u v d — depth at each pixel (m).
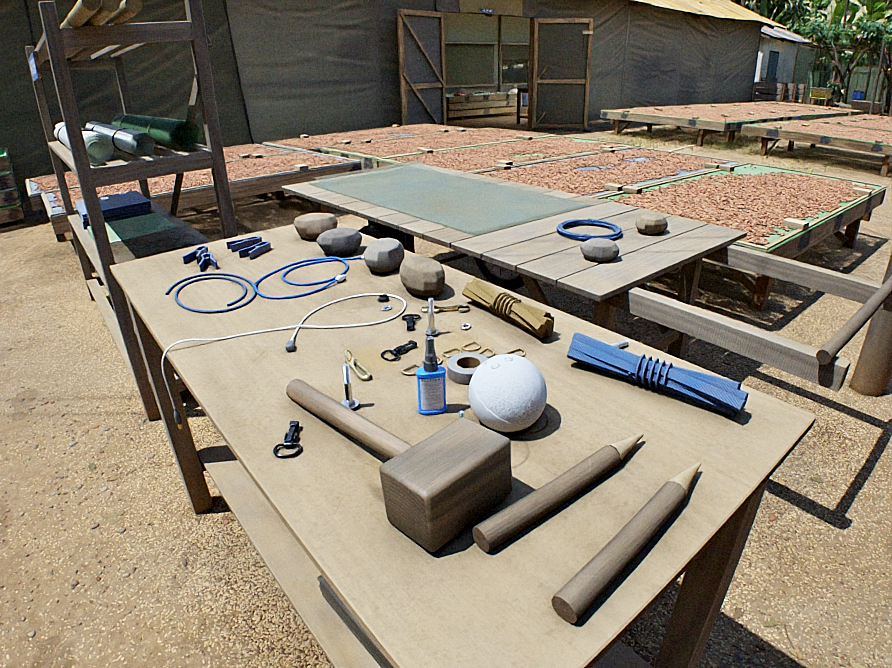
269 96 7.547
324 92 8.043
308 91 7.881
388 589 0.476
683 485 0.552
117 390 2.297
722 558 0.786
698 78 14.420
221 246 1.438
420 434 0.683
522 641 0.426
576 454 0.638
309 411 0.734
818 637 1.179
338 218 4.829
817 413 2.003
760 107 12.311
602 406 0.726
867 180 6.375
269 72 7.428
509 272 3.477
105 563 1.449
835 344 1.212
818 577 1.335
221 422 0.714
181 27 1.700
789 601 1.280
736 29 14.950
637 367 0.748
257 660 1.203
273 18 7.196
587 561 0.497
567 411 0.718
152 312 1.050
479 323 0.967
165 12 6.335
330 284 1.141
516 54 15.463
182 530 1.572
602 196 3.403
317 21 7.582
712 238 2.010
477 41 14.429
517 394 0.639
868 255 3.702
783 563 1.389
